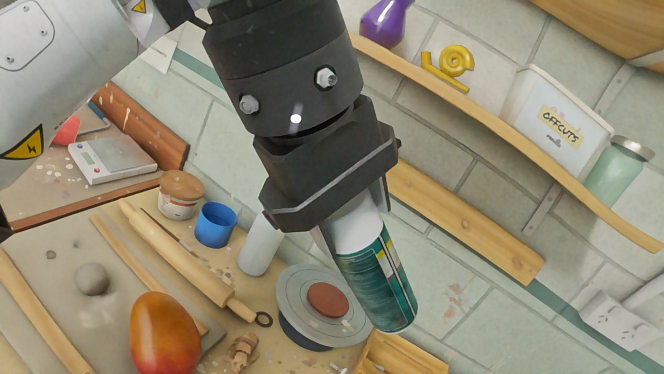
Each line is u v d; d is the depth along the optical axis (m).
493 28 0.542
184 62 0.843
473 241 0.625
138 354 0.359
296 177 0.224
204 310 0.590
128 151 0.846
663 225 0.467
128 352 0.416
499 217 0.613
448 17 0.574
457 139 0.620
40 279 0.419
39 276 0.422
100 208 0.642
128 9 0.172
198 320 0.548
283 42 0.165
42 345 0.346
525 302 0.613
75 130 0.734
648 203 0.470
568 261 0.558
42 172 0.626
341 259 0.316
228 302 0.604
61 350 0.350
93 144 0.783
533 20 0.501
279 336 0.621
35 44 0.114
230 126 0.821
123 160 0.801
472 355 0.686
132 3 0.172
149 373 0.355
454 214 0.631
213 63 0.188
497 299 0.640
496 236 0.603
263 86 0.180
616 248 0.507
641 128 0.453
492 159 0.599
